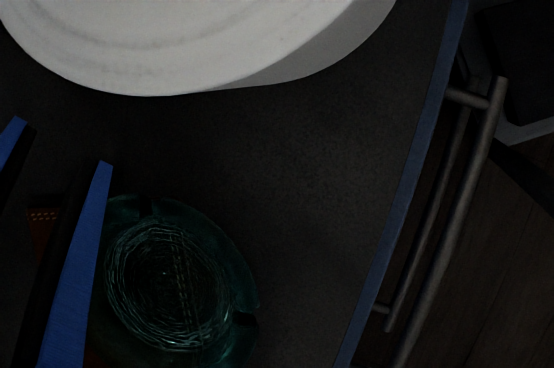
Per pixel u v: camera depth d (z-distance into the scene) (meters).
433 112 0.247
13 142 0.062
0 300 0.309
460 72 0.992
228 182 0.255
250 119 0.246
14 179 0.062
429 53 0.222
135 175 0.266
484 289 1.187
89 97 0.263
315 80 0.236
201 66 0.137
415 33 0.221
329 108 0.237
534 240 1.136
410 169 0.255
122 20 0.139
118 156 0.266
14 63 0.270
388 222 0.263
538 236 1.132
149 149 0.261
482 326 1.209
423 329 1.242
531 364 1.195
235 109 0.247
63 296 0.054
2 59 0.271
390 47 0.225
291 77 0.206
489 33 0.850
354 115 0.235
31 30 0.147
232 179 0.254
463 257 1.184
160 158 0.261
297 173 0.247
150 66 0.140
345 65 0.231
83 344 0.052
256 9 0.130
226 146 0.252
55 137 0.272
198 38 0.135
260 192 0.253
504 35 0.835
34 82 0.269
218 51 0.135
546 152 1.090
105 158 0.268
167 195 0.263
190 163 0.257
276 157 0.247
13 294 0.305
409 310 1.240
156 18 0.136
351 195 0.243
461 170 1.146
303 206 0.249
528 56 0.832
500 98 0.290
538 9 0.808
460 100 0.298
